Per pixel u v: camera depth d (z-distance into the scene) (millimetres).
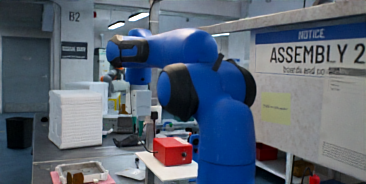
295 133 756
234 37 5772
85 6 4426
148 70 1094
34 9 9178
